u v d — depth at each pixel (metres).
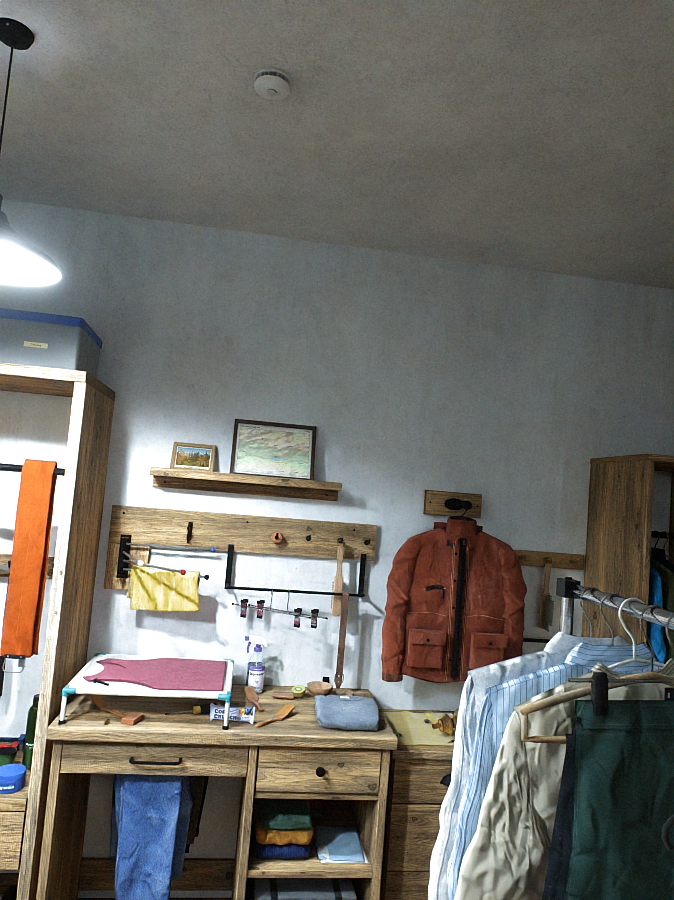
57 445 2.694
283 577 2.791
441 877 1.087
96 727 2.130
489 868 0.976
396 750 2.351
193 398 2.785
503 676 1.124
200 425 2.782
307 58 1.688
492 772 0.995
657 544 3.044
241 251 2.853
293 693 2.596
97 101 1.959
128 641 2.686
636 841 0.892
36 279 1.791
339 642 2.687
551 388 3.018
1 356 2.249
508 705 1.053
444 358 2.954
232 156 2.219
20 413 2.682
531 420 2.994
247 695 2.541
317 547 2.796
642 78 1.660
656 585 2.556
